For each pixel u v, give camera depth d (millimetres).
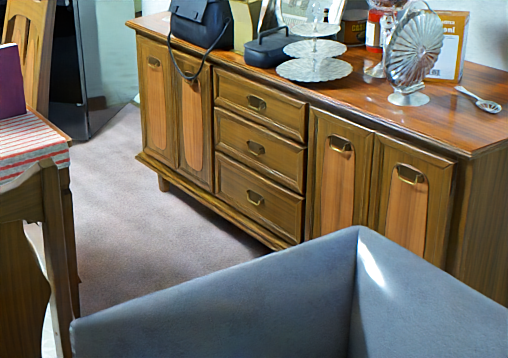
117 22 4086
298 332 1531
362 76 2337
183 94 2977
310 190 2440
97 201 3432
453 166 1920
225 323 1517
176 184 3174
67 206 2333
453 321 1392
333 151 2302
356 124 2182
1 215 1429
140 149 3842
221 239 3029
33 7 2605
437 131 1957
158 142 3261
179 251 2994
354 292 1581
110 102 4142
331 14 2545
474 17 2283
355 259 1615
